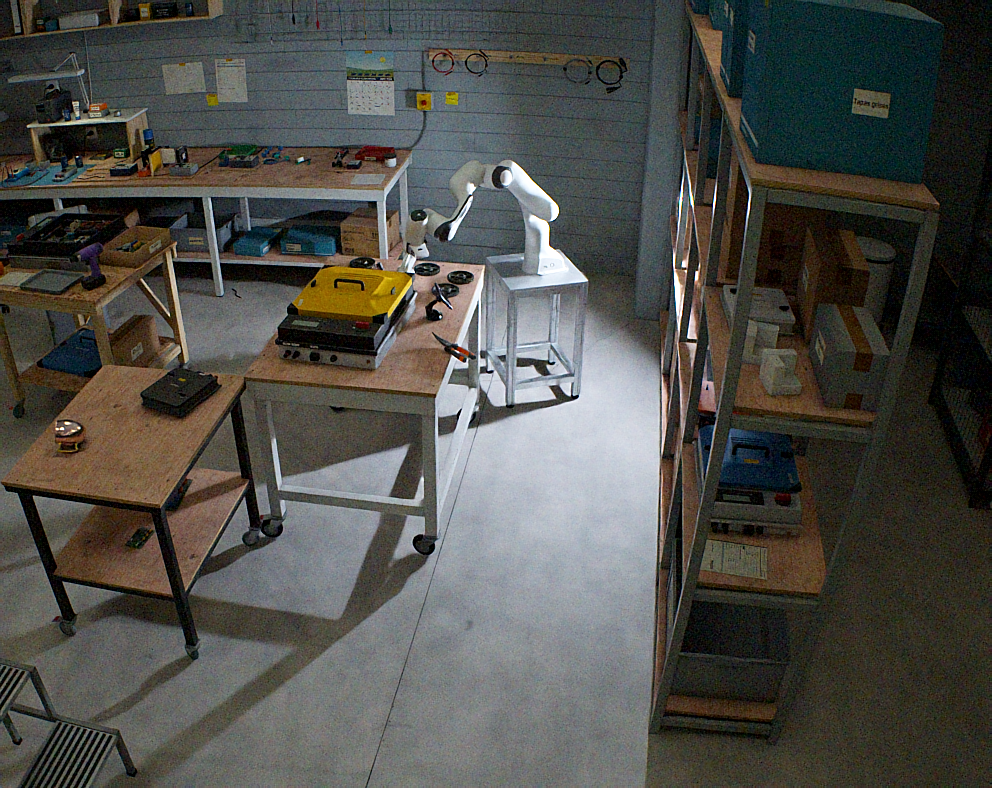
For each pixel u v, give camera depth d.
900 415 4.472
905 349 2.001
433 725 3.094
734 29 2.365
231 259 5.788
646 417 4.543
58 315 5.182
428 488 3.559
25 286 4.219
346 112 5.654
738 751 2.906
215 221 6.075
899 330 1.989
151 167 5.486
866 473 2.224
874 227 5.214
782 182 1.877
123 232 4.567
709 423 3.221
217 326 5.517
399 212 5.988
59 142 5.989
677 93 4.537
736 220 2.734
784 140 1.926
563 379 4.618
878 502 3.912
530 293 4.295
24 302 4.271
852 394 2.195
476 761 2.961
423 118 5.566
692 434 3.142
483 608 3.539
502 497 4.084
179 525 3.454
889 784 2.712
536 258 4.343
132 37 5.629
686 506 2.888
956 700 2.957
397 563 3.769
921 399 4.589
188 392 3.274
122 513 3.525
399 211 5.984
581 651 3.331
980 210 3.842
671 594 3.221
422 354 3.490
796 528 2.716
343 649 3.398
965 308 4.153
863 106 1.829
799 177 1.901
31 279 4.305
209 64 5.645
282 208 6.163
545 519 3.949
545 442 4.406
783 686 3.115
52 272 4.363
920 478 4.034
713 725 2.917
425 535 3.703
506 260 4.527
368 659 3.354
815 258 2.416
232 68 5.629
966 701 2.946
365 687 3.245
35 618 3.564
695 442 3.086
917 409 4.512
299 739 3.065
